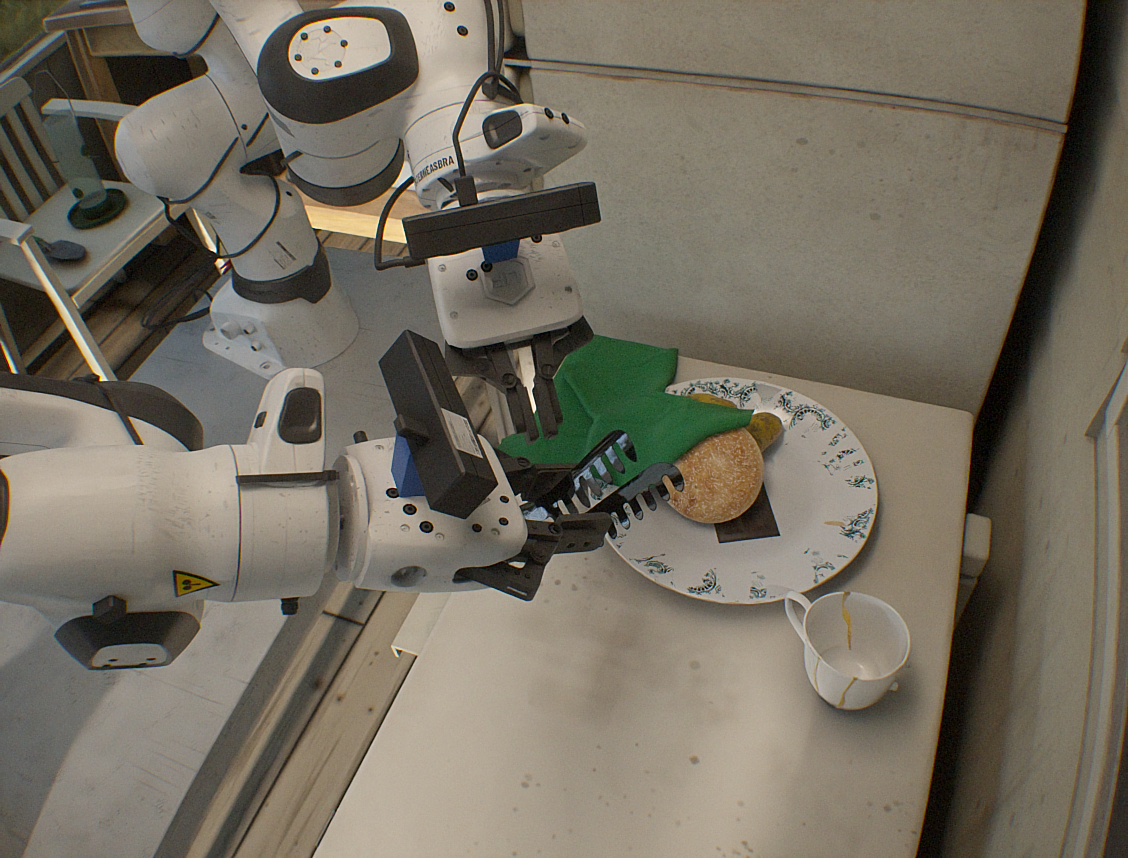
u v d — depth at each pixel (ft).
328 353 3.885
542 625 2.792
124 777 2.623
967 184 2.917
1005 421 3.940
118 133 3.026
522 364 4.444
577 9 2.987
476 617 2.833
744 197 3.278
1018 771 2.264
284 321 3.717
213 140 3.095
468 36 2.037
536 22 3.077
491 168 2.024
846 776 2.379
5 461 1.394
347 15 1.951
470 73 2.031
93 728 2.748
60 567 1.347
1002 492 3.656
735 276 3.554
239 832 5.084
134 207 7.469
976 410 3.592
